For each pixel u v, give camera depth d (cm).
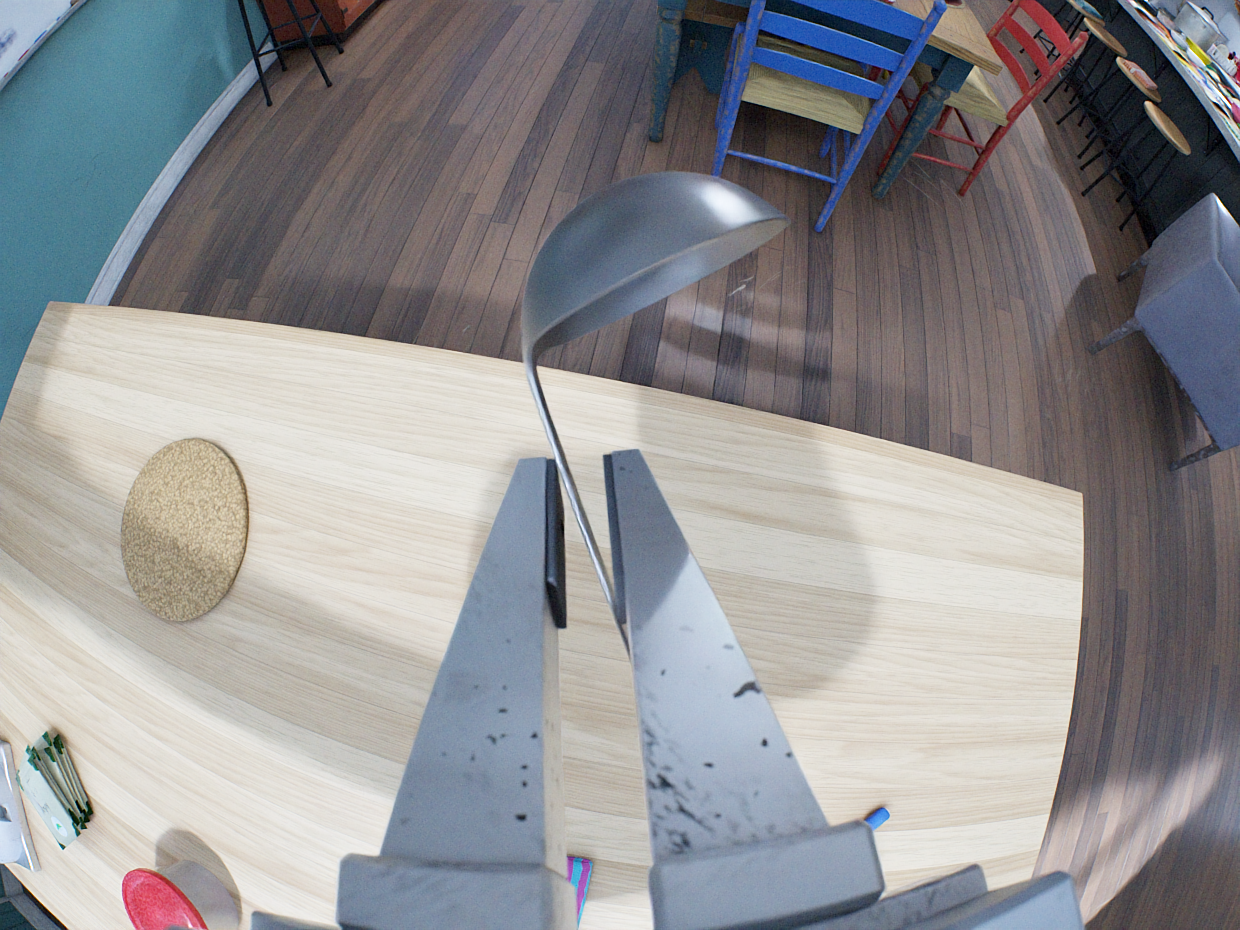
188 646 40.9
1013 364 153.1
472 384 49.5
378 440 47.7
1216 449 120.1
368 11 196.6
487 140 168.6
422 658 42.5
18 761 32.9
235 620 42.1
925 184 174.5
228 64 162.6
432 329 146.2
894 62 96.3
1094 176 195.4
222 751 38.3
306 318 146.2
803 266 157.7
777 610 44.9
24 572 40.5
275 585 43.4
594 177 164.3
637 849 38.6
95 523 43.3
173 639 40.9
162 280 150.1
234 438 47.0
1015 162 187.2
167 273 150.9
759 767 6.5
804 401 144.6
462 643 8.3
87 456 45.4
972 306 158.5
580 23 194.4
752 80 122.1
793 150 173.6
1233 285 86.9
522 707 7.4
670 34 125.2
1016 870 36.9
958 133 188.2
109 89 107.1
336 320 146.2
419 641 42.9
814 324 151.8
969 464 49.5
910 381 148.4
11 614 38.6
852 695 42.9
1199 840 98.7
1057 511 48.5
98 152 116.3
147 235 156.5
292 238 154.9
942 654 44.0
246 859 35.2
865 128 120.6
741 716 7.1
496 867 5.4
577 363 144.8
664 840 5.8
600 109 175.0
